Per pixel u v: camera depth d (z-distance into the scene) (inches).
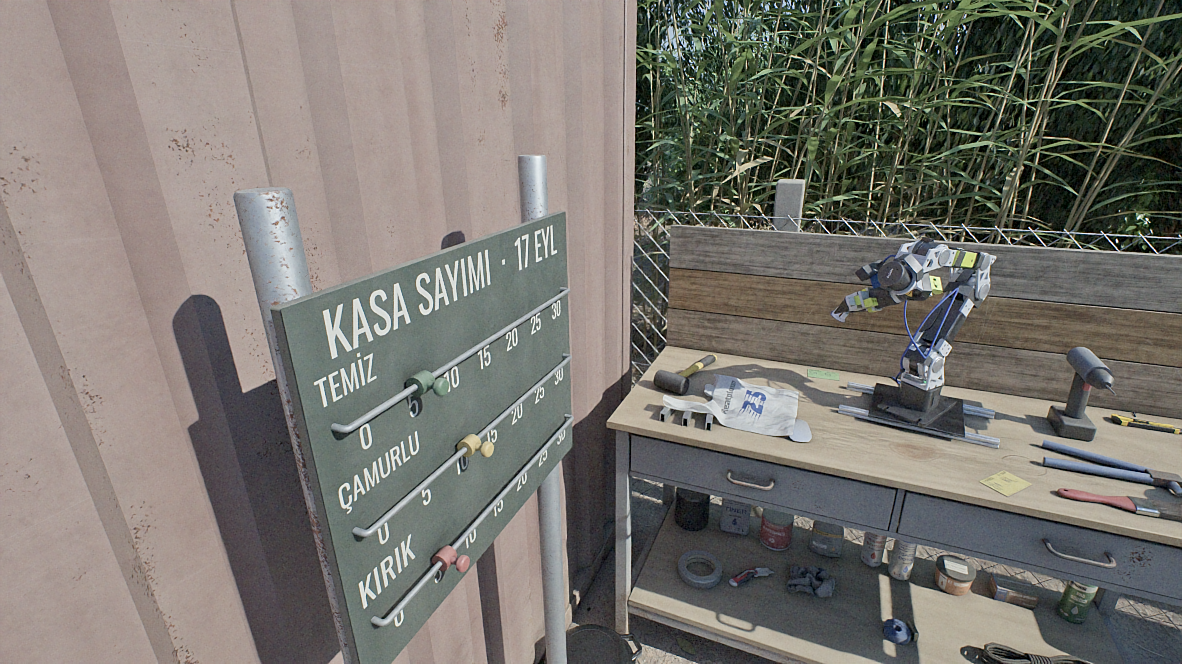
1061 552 48.87
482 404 33.47
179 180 24.50
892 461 54.30
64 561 22.43
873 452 55.79
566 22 57.00
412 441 27.92
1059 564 49.27
